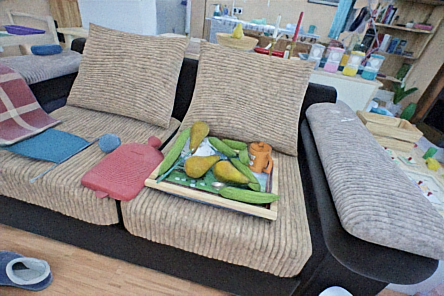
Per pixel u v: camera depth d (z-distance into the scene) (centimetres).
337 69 132.8
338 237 54.6
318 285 68.7
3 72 87.5
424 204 53.1
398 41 316.8
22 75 93.9
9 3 206.7
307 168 101.9
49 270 82.2
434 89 269.2
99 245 87.0
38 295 80.4
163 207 67.9
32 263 84.8
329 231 57.6
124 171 74.0
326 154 74.7
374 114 123.5
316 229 76.4
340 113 101.5
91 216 73.5
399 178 61.5
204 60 104.2
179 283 90.6
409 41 337.2
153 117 104.0
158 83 105.1
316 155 84.3
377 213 48.8
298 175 94.0
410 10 318.3
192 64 118.9
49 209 78.0
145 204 67.9
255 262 68.7
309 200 89.0
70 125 100.1
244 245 64.9
